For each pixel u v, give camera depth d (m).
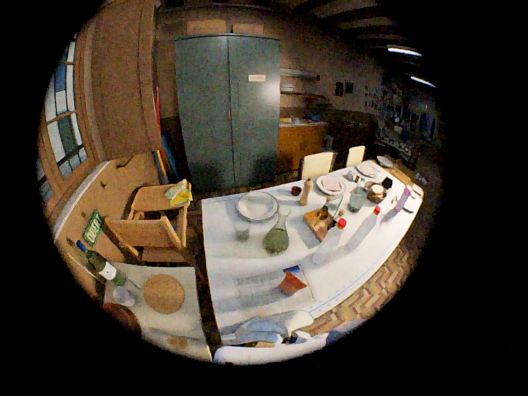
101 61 0.429
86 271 0.218
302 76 1.984
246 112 1.671
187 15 1.329
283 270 0.461
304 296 0.338
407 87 2.861
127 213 0.802
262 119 1.753
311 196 0.850
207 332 0.495
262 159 2.000
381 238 0.448
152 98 0.655
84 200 0.402
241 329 0.215
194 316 0.294
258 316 0.287
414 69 1.318
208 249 0.568
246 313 0.306
